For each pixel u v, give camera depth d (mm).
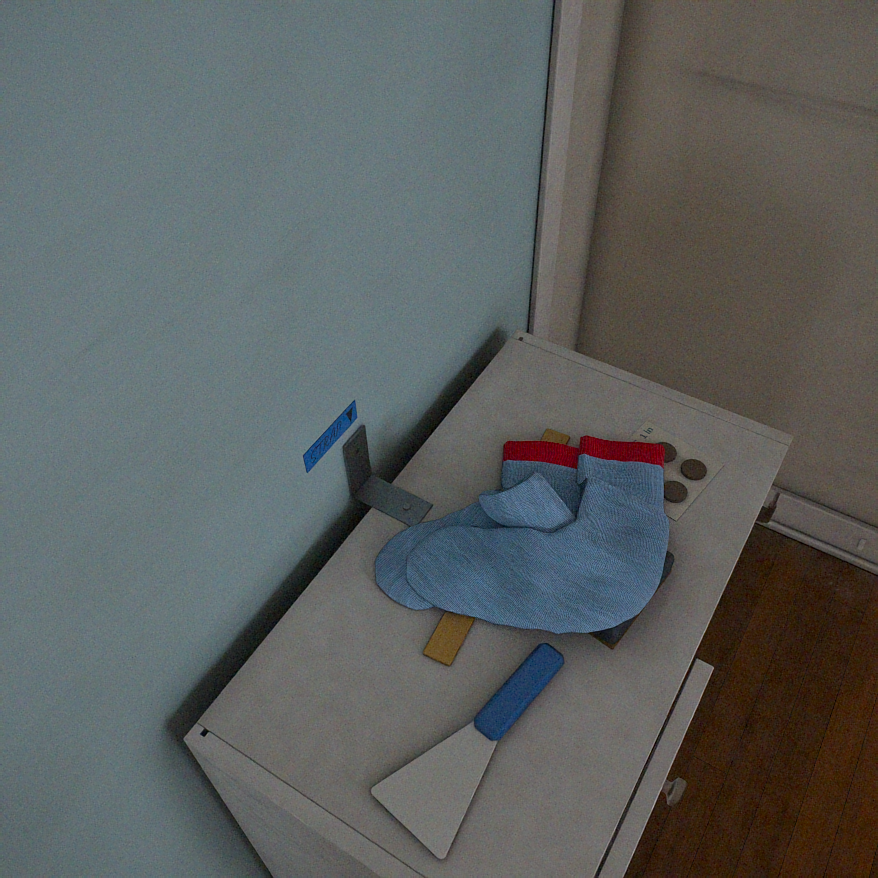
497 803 634
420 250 749
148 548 577
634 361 1584
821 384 1395
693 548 777
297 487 725
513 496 728
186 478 583
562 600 706
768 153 1186
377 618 737
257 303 574
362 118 595
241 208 522
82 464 490
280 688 696
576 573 718
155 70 425
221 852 897
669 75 1188
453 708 682
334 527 821
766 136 1172
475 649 716
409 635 725
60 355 445
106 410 490
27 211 394
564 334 1538
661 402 897
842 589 1559
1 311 403
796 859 1263
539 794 637
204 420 574
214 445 596
